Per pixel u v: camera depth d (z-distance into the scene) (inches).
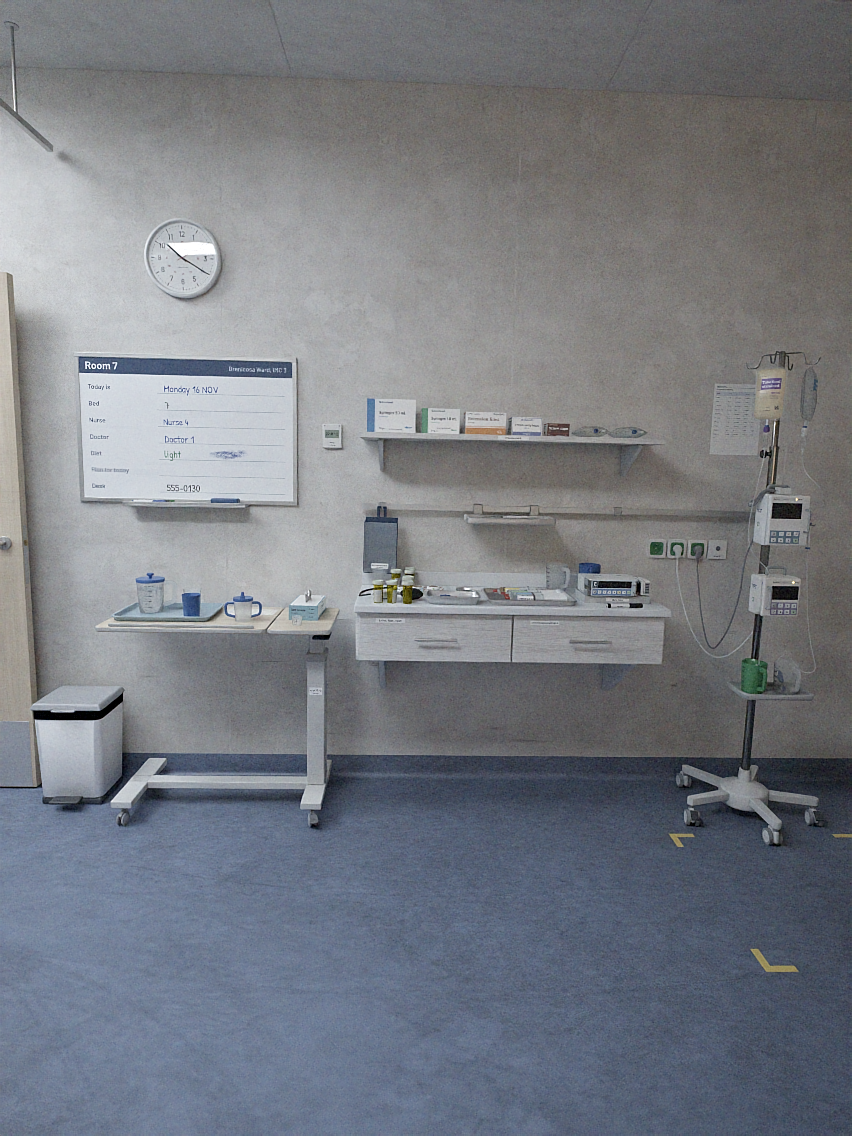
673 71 103.10
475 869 95.56
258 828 104.94
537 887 91.77
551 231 111.61
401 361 113.71
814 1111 60.25
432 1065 64.12
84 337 111.62
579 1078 63.08
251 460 114.69
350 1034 67.41
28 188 108.26
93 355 111.45
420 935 81.88
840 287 114.25
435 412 107.47
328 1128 57.78
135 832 102.99
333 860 96.94
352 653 120.28
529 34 95.07
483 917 85.41
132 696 120.12
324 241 110.74
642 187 111.11
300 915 85.00
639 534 118.95
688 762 124.92
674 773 125.10
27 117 106.84
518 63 102.01
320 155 108.94
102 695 112.41
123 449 113.79
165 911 85.14
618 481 117.57
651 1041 67.35
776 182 111.64
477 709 122.40
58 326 111.26
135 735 121.11
